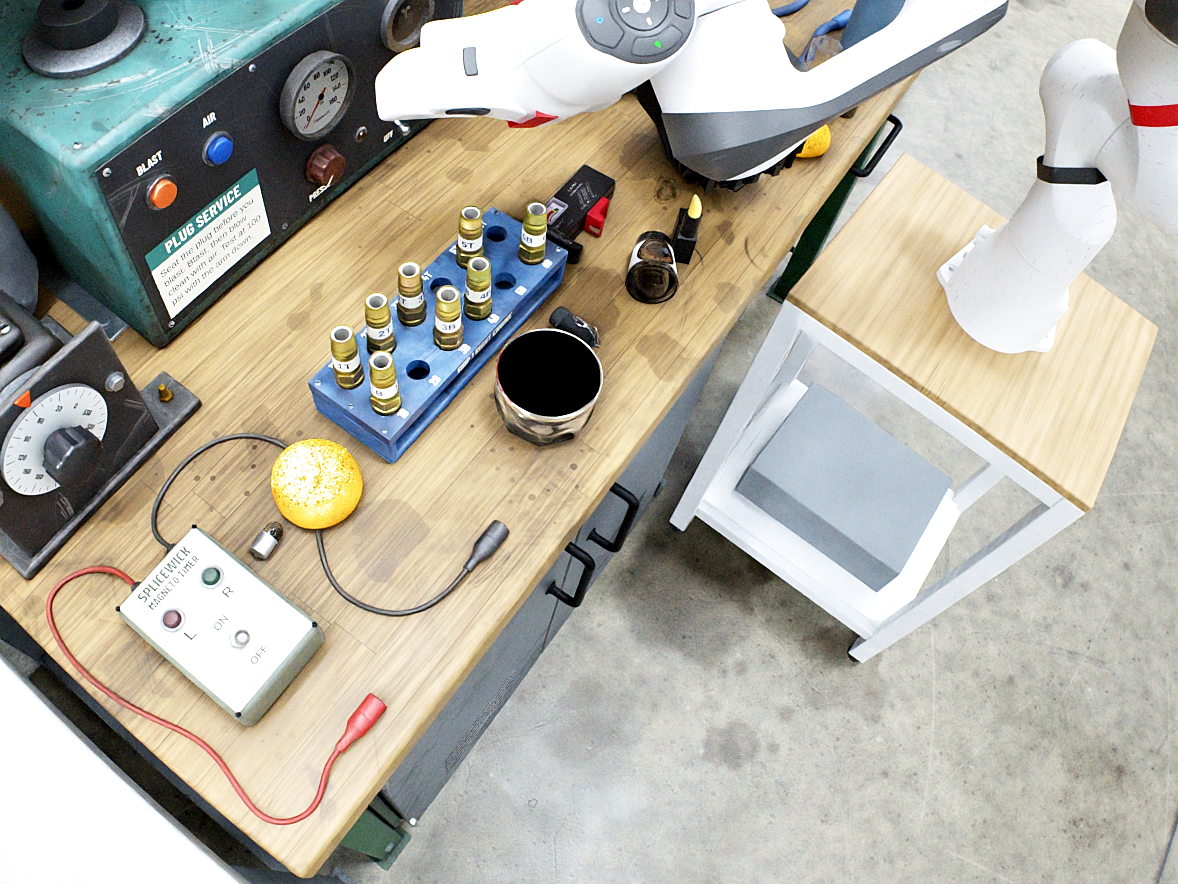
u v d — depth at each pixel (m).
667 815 1.481
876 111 1.044
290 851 0.570
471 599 0.679
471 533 0.705
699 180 0.860
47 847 0.539
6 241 0.654
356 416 0.689
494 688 1.109
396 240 0.837
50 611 0.617
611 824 1.461
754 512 1.623
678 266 0.870
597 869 1.421
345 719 0.620
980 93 2.642
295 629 0.602
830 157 0.986
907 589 1.590
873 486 1.568
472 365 0.771
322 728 0.615
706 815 1.490
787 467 1.561
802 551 1.598
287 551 0.675
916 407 1.093
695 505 1.622
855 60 0.550
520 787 1.471
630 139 0.950
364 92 0.778
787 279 2.012
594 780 1.494
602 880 1.413
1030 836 1.535
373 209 0.852
